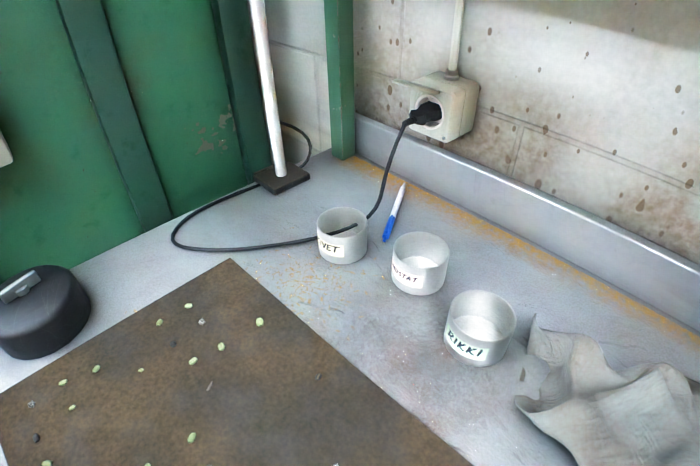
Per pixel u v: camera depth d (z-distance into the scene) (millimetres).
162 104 618
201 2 583
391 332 428
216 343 419
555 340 407
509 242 532
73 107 531
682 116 357
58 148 542
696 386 351
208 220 584
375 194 624
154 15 547
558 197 501
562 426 315
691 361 382
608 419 327
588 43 393
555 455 324
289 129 901
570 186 482
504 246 527
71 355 406
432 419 355
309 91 782
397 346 415
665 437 300
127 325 437
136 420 354
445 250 470
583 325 426
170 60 594
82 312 437
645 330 416
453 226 561
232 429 348
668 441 294
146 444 337
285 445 337
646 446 306
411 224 566
